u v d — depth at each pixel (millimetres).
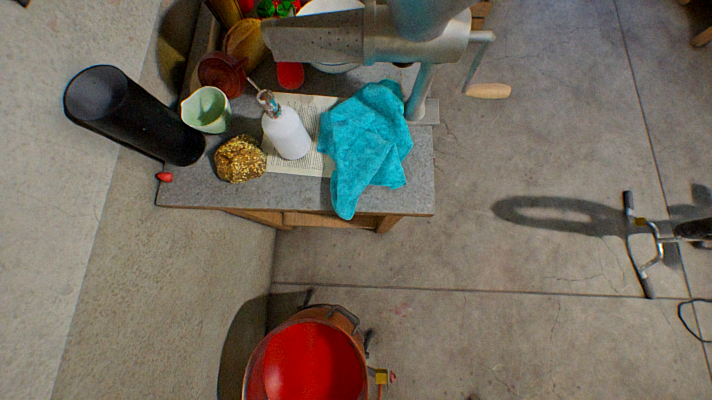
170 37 572
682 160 1387
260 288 1139
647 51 1557
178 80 601
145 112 406
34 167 343
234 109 590
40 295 354
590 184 1361
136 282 505
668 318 1201
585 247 1284
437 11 260
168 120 453
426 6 251
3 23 309
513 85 1512
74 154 390
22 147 330
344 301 1238
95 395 433
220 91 513
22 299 335
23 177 332
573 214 1324
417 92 488
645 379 1143
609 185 1359
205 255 727
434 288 1250
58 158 370
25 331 339
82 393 412
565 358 1167
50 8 355
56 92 365
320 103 590
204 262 724
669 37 1579
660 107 1465
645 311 1210
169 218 587
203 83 525
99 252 432
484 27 1615
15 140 323
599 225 1309
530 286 1243
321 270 1274
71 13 380
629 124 1442
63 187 377
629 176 1369
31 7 335
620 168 1380
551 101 1483
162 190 545
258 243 1100
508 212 1331
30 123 337
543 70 1534
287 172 551
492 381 1149
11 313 325
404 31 331
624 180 1364
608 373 1151
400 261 1279
